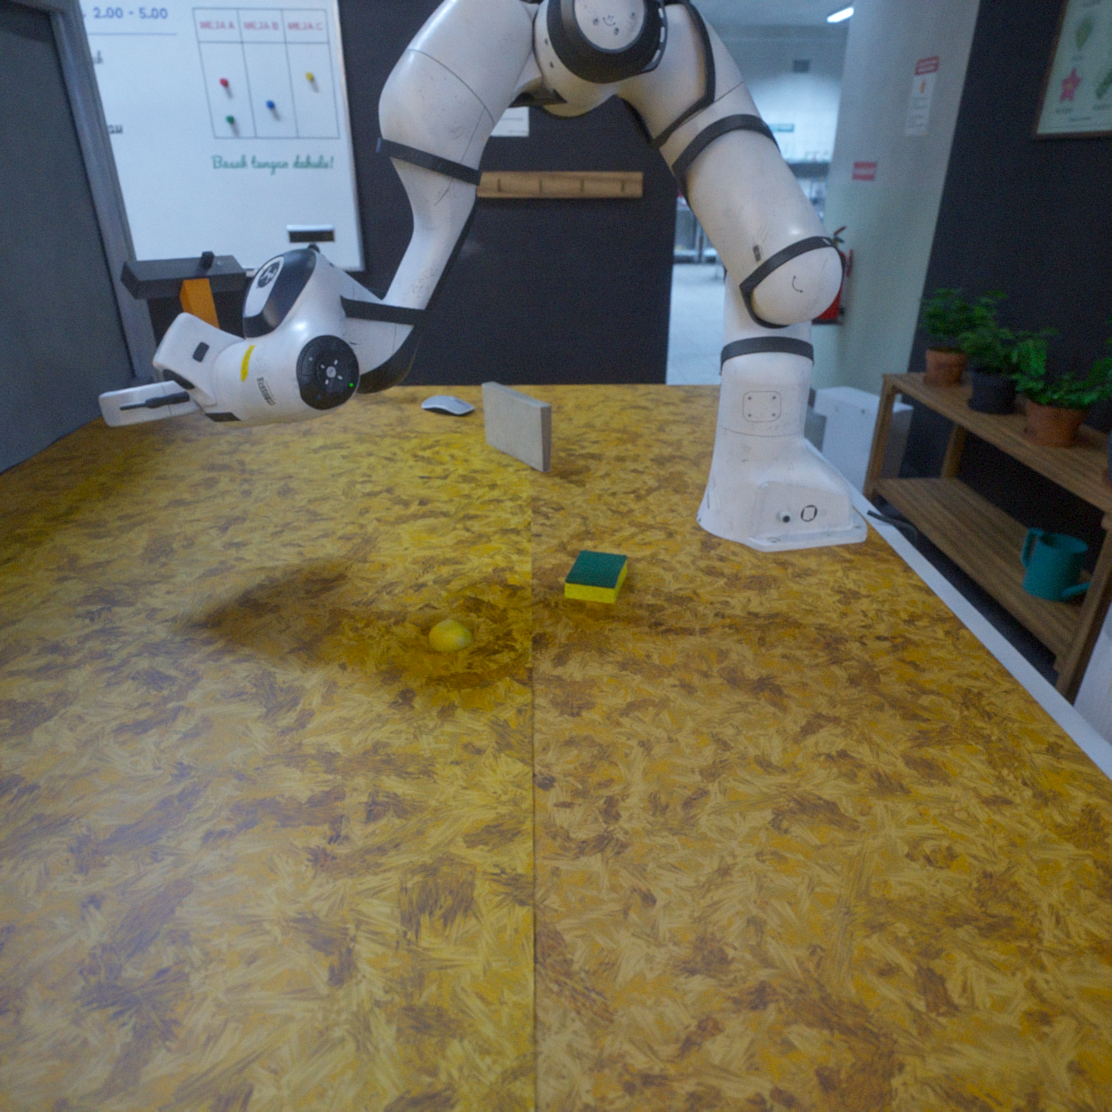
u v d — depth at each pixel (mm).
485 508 1116
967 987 473
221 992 467
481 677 751
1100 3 2391
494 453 1325
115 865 550
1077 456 2214
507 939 499
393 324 850
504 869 548
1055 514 2646
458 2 757
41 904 522
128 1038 442
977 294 3070
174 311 3222
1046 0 2639
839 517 1028
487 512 1103
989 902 528
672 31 801
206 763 644
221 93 2879
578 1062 433
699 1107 413
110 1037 443
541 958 490
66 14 1376
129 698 721
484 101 777
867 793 618
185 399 829
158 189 3006
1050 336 2653
